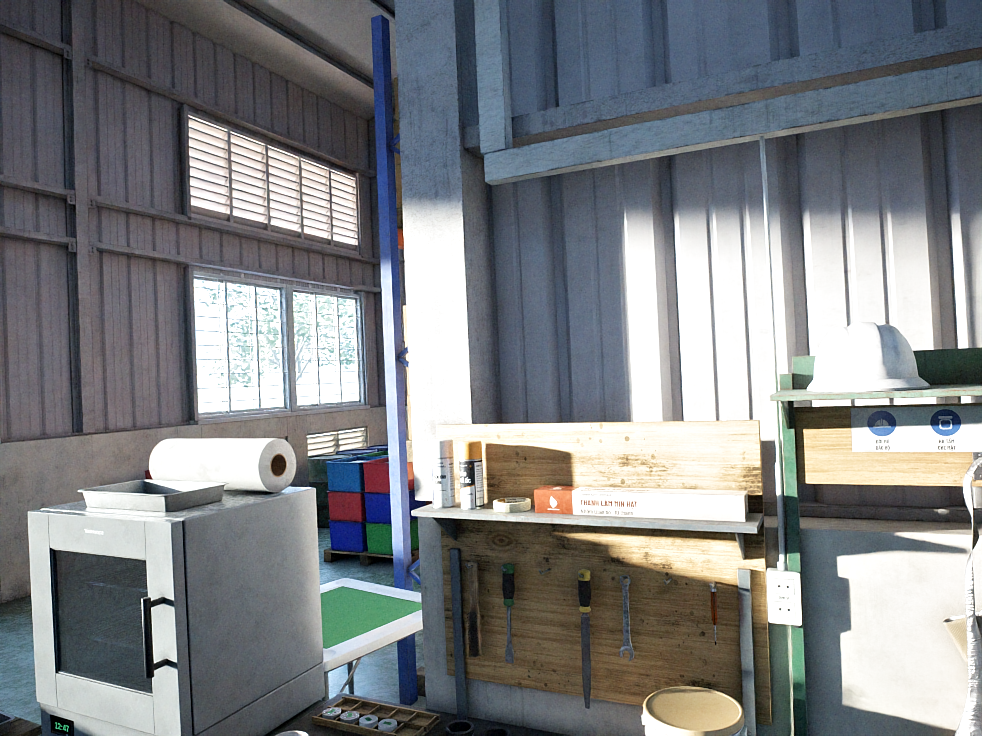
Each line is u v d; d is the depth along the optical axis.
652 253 1.989
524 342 2.161
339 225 11.034
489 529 2.012
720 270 1.910
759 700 1.700
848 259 1.778
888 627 1.595
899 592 1.585
